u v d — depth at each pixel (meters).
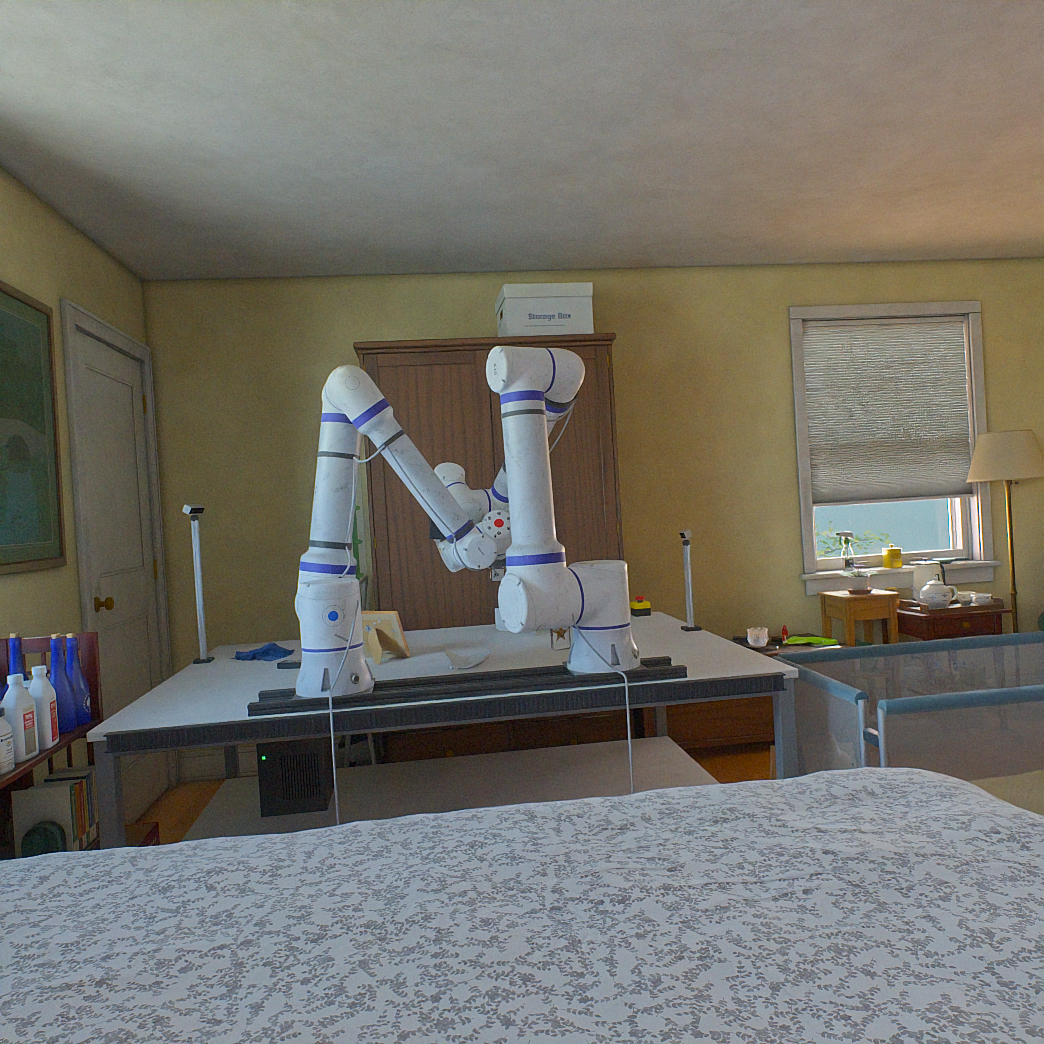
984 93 2.542
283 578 4.037
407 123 2.511
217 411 3.996
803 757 2.629
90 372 3.271
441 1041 0.679
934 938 0.785
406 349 3.488
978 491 4.465
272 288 4.023
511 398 2.112
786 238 3.885
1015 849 0.962
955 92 2.524
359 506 4.078
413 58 2.154
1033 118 2.741
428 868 1.000
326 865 1.033
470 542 2.252
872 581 4.387
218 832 2.672
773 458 4.334
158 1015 0.730
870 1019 0.672
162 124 2.425
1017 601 4.505
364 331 4.077
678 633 2.904
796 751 2.222
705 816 1.114
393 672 2.505
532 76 2.280
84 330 3.204
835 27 2.128
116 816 2.002
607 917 0.864
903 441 4.441
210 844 1.124
